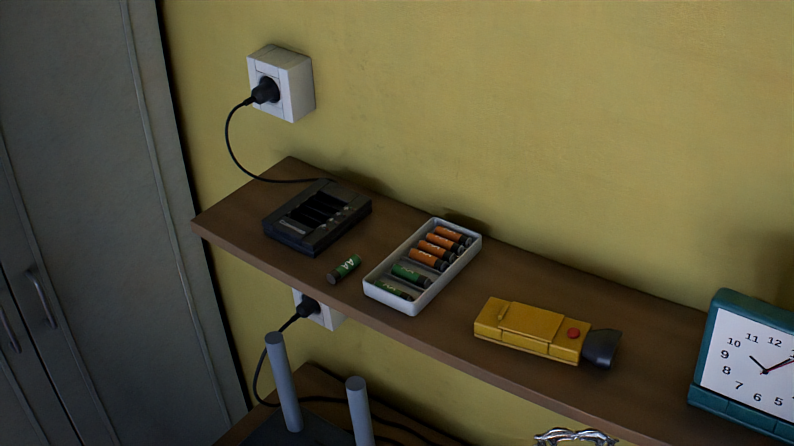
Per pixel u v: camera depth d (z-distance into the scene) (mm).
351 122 1058
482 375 797
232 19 1114
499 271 940
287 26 1057
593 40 830
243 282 1371
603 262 927
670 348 825
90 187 1108
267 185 1079
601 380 782
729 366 703
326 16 1012
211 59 1174
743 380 699
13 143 971
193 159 1305
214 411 1444
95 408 1160
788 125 753
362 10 977
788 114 750
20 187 990
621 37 812
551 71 869
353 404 984
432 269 926
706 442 704
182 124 1284
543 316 834
